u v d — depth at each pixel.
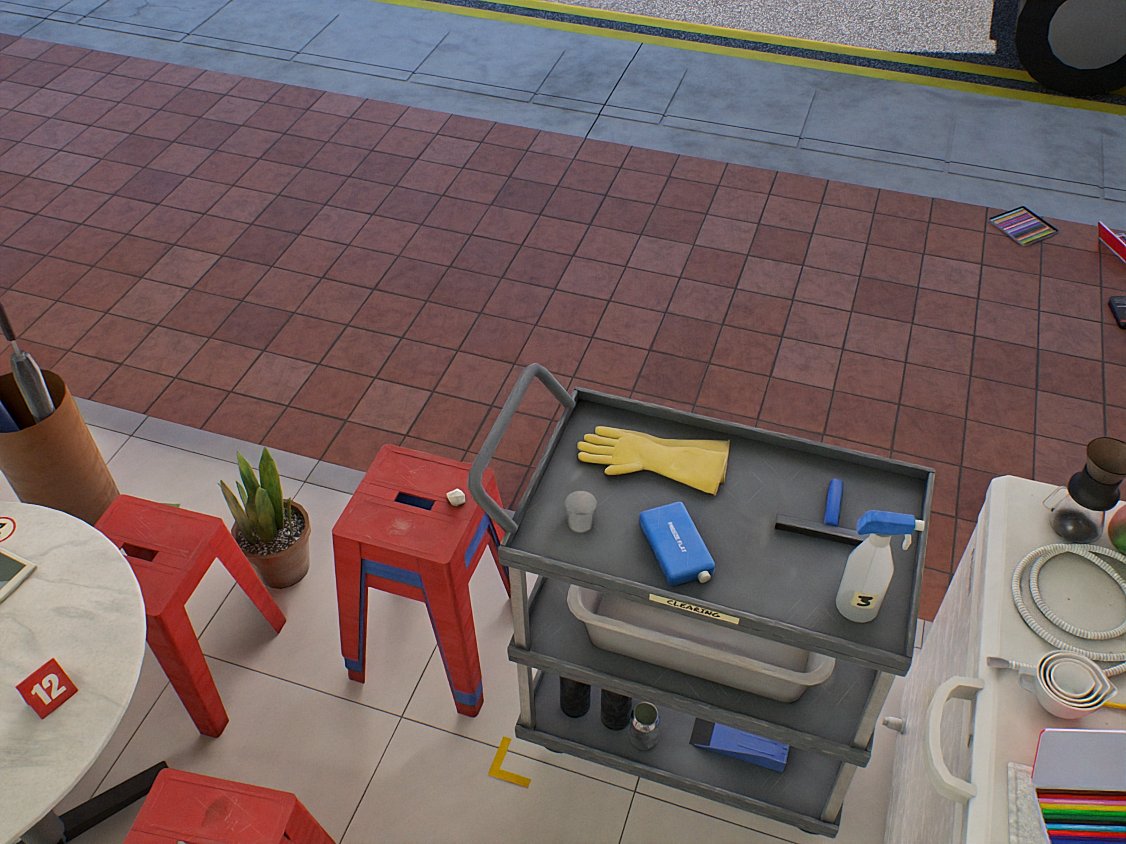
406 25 5.141
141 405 3.317
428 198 4.115
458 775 2.458
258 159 4.312
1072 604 1.782
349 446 3.191
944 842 1.685
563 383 3.381
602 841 2.348
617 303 3.664
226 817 1.925
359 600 2.372
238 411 3.297
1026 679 1.682
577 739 2.379
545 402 3.320
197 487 3.079
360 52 4.949
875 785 2.437
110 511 2.429
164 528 2.394
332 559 2.894
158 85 4.737
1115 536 1.817
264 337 3.541
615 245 3.899
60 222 4.006
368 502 2.300
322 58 4.908
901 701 2.534
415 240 3.923
